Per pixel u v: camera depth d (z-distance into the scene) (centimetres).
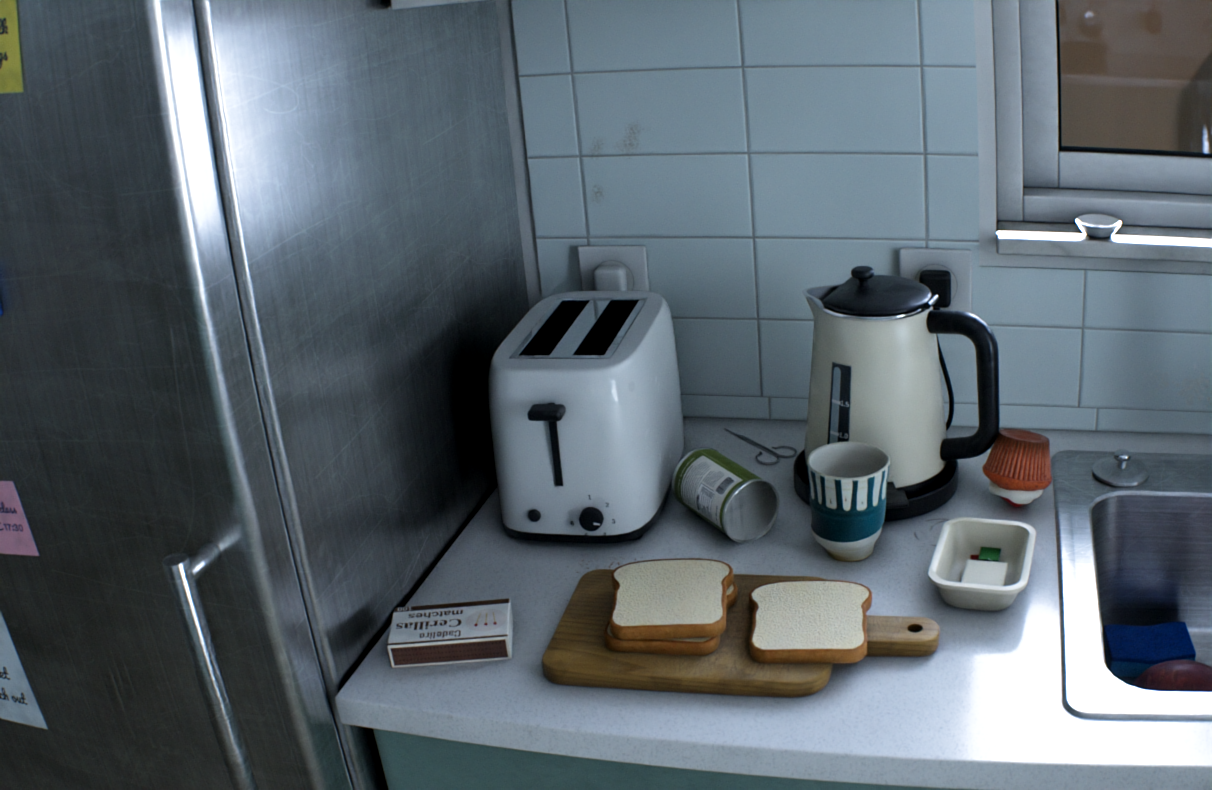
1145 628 127.9
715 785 104.4
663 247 147.9
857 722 98.0
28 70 83.9
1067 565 115.2
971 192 134.9
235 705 104.3
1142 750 89.4
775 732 98.1
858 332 123.1
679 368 153.7
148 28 79.8
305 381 102.4
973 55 128.5
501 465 127.5
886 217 138.9
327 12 101.9
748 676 102.5
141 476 96.4
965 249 137.1
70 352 93.4
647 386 126.8
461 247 132.2
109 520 99.6
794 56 134.3
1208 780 86.6
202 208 86.8
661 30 137.1
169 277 87.6
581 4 138.3
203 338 89.1
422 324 123.8
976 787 92.5
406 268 119.9
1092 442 139.3
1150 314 134.2
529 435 124.6
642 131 142.7
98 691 109.8
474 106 133.6
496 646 110.3
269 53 93.7
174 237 86.1
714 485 126.3
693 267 147.8
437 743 111.3
